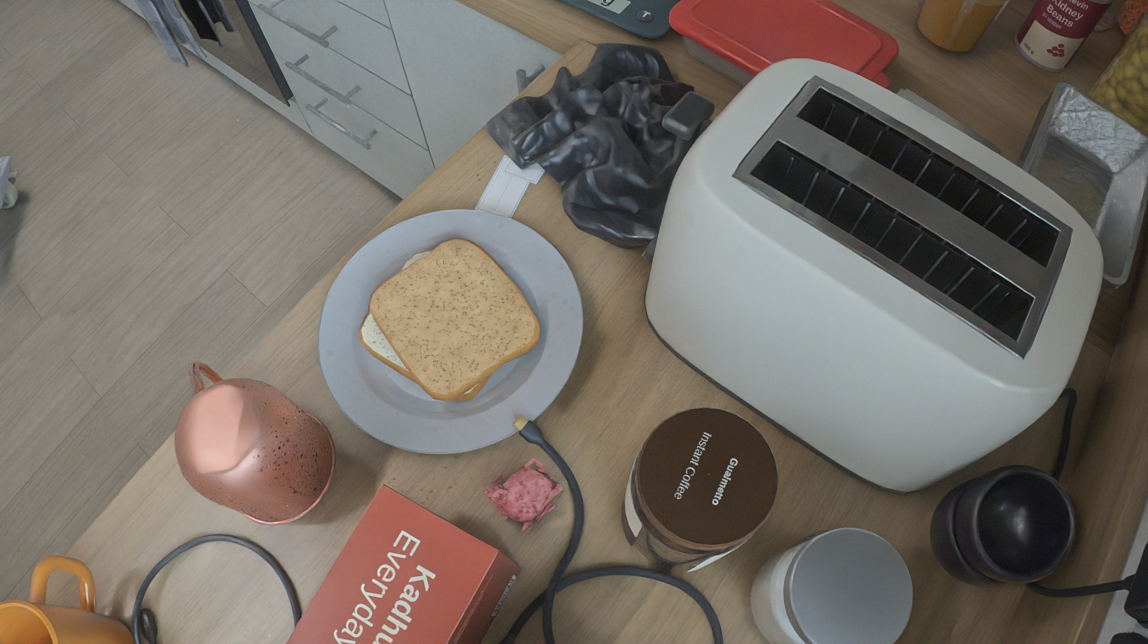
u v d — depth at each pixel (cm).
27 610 35.5
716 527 31.6
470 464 47.9
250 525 45.6
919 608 43.2
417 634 31.9
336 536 45.5
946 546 40.3
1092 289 32.9
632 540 41.1
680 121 41.1
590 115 57.7
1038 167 57.3
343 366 49.5
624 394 50.4
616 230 52.8
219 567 44.2
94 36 203.4
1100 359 51.6
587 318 53.1
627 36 67.5
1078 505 43.2
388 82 109.3
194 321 153.5
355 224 165.7
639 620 43.2
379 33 97.7
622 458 48.2
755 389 45.9
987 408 31.9
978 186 36.4
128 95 188.8
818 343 36.8
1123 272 46.6
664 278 44.4
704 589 44.1
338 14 101.2
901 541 45.3
